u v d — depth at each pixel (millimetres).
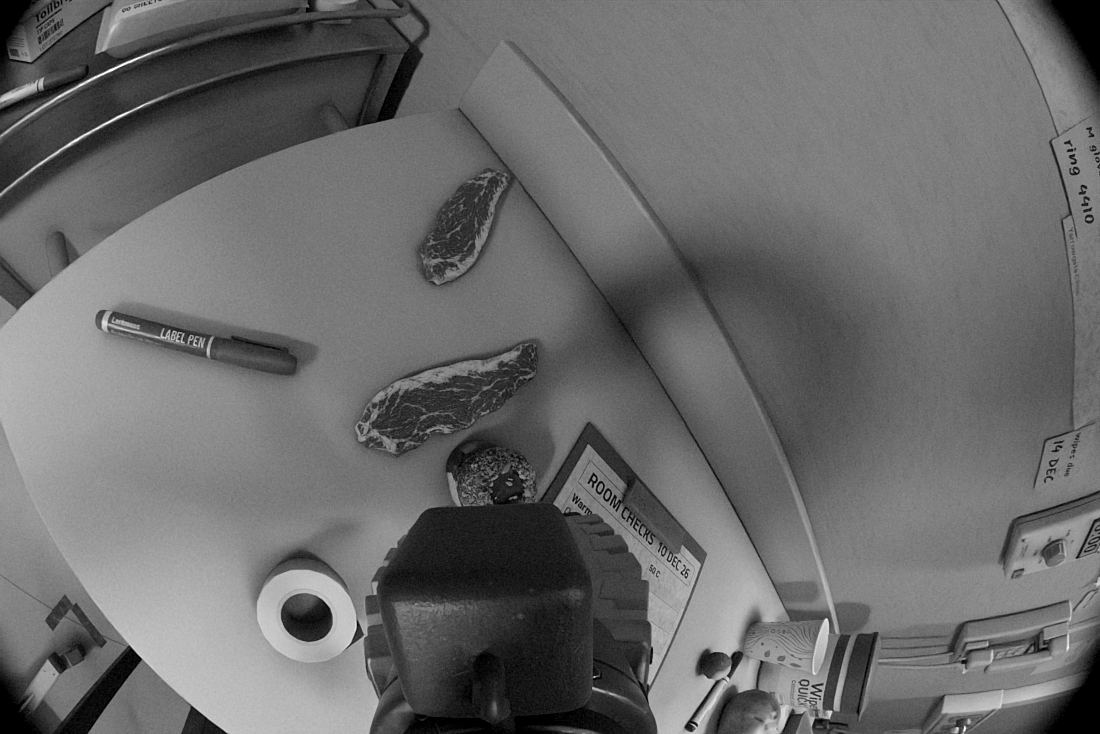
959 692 257
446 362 237
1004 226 103
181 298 141
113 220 158
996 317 133
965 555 213
